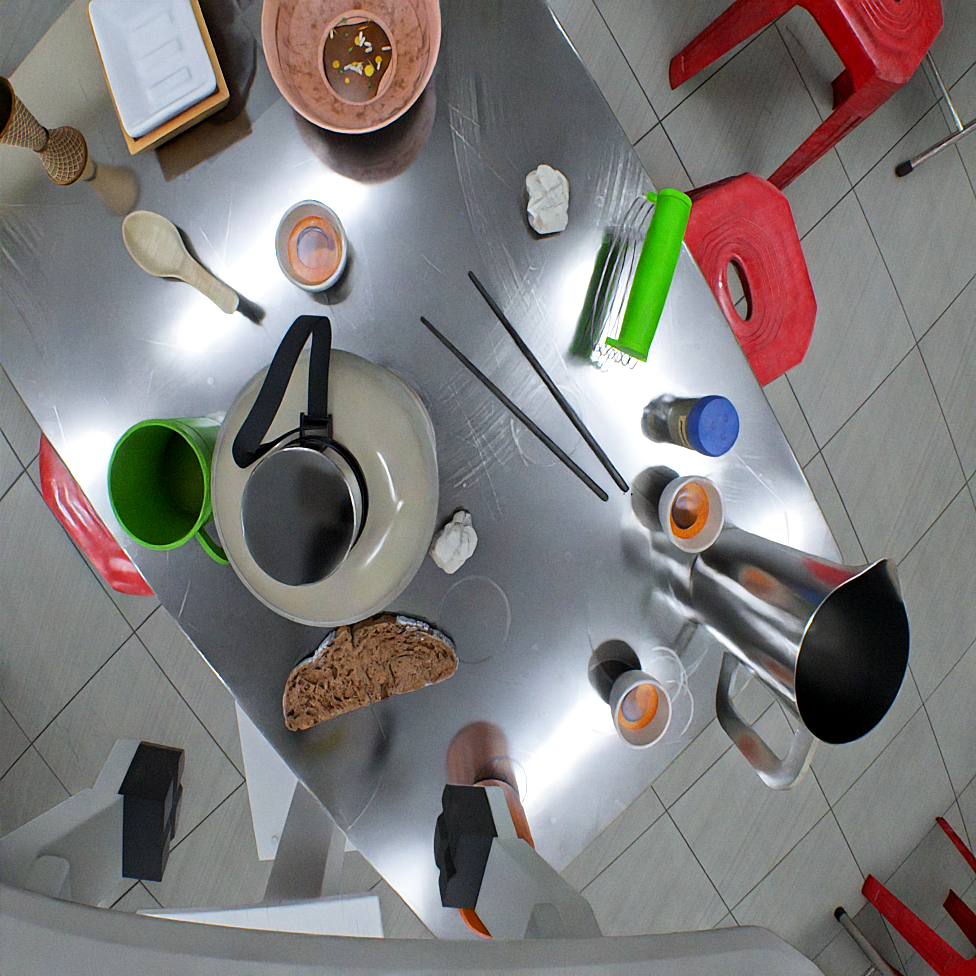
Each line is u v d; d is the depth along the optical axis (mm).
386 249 514
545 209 509
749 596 482
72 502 782
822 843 1580
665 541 584
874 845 1614
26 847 82
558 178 502
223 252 496
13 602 1203
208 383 508
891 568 412
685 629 599
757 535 558
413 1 461
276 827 1338
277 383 245
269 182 494
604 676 594
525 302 537
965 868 1705
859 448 1434
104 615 1236
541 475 559
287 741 558
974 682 1594
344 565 301
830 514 1446
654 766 615
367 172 504
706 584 557
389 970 79
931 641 1546
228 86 478
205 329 502
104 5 416
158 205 483
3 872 76
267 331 509
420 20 465
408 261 518
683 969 93
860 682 459
